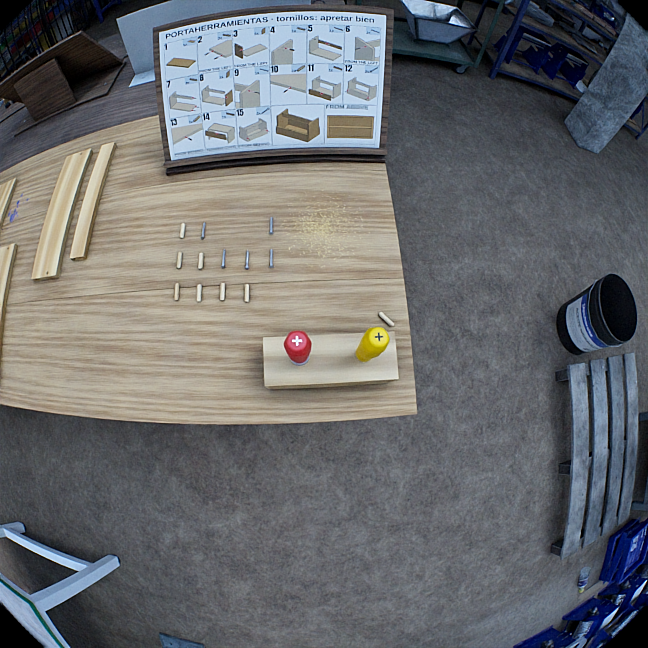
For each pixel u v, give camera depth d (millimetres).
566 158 1777
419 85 1826
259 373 600
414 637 1079
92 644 867
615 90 1189
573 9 966
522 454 1325
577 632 827
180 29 462
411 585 1167
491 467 1310
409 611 1127
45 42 1630
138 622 1013
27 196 676
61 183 667
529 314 1484
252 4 633
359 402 596
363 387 602
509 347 1441
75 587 699
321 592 1151
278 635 1072
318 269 650
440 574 1181
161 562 1139
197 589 1117
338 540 1219
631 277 1590
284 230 666
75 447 1238
